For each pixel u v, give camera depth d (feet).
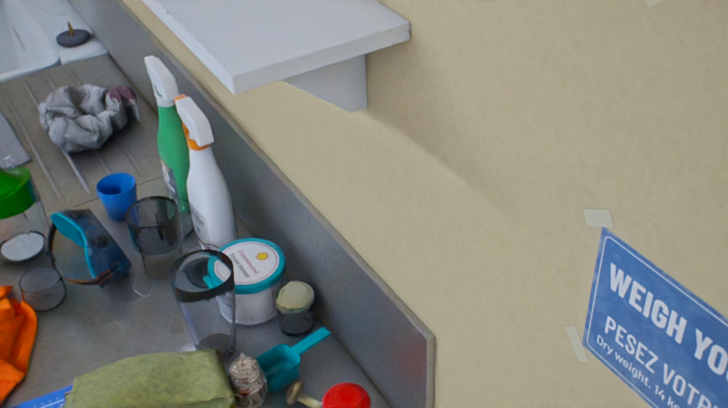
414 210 2.998
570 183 2.173
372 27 2.546
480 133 2.457
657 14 1.731
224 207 4.349
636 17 1.783
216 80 4.493
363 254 3.552
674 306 1.989
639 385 2.212
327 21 2.588
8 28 8.058
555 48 2.042
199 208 4.366
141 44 5.496
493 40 2.247
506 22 2.172
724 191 1.740
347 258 3.617
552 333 2.493
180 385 3.548
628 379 2.245
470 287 2.834
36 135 5.652
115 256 4.321
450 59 2.459
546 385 2.626
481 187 2.555
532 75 2.154
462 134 2.544
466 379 3.107
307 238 3.978
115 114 5.473
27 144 5.568
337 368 3.947
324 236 3.769
